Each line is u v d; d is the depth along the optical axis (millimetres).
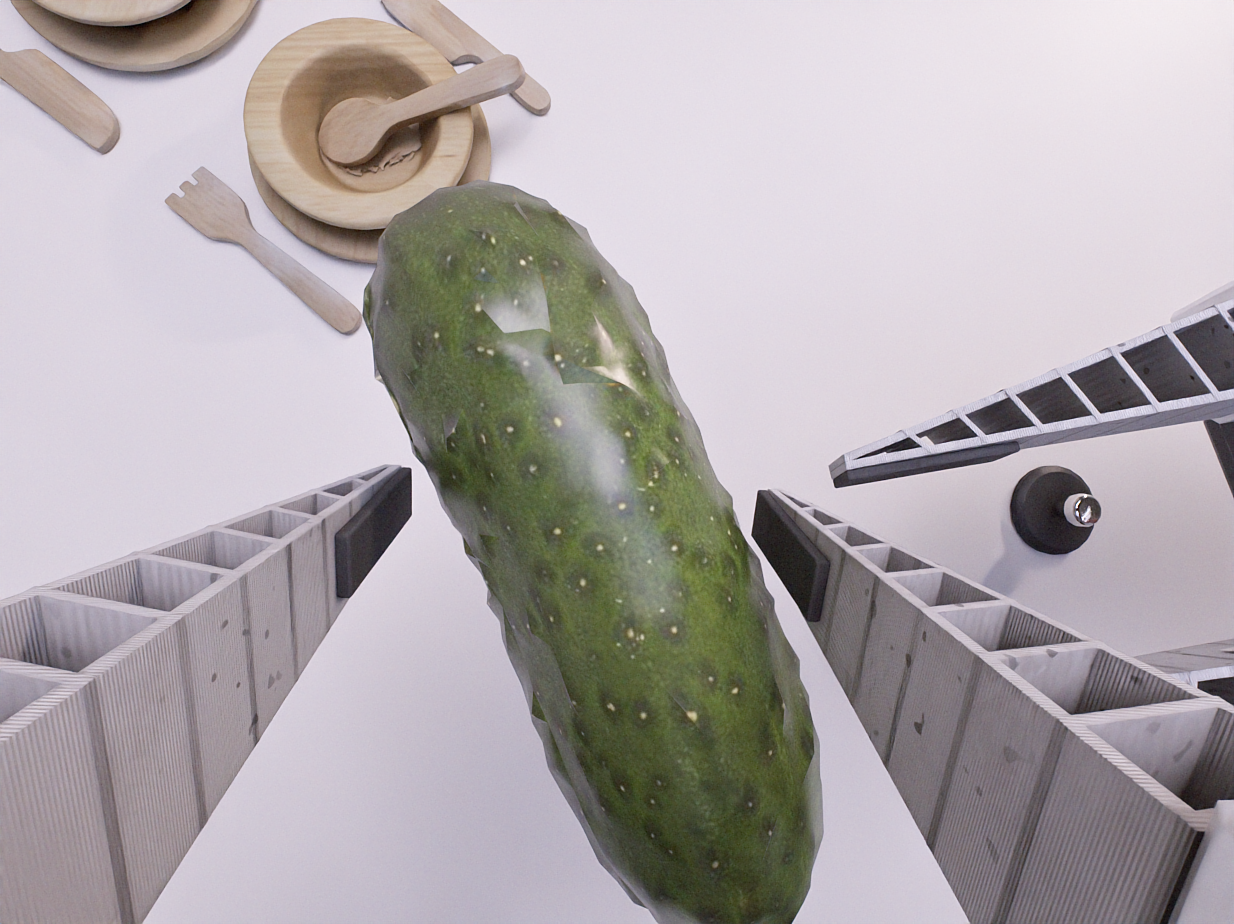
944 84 406
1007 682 52
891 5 406
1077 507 363
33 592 54
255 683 65
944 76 407
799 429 376
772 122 389
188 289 340
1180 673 101
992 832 52
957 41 410
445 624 342
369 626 338
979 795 54
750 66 391
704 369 372
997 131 408
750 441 372
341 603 88
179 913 316
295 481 339
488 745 340
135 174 341
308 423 342
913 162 399
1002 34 414
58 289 332
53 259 333
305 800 327
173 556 68
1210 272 420
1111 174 416
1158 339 114
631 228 373
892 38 404
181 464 332
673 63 384
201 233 343
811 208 388
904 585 76
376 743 333
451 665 341
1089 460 398
